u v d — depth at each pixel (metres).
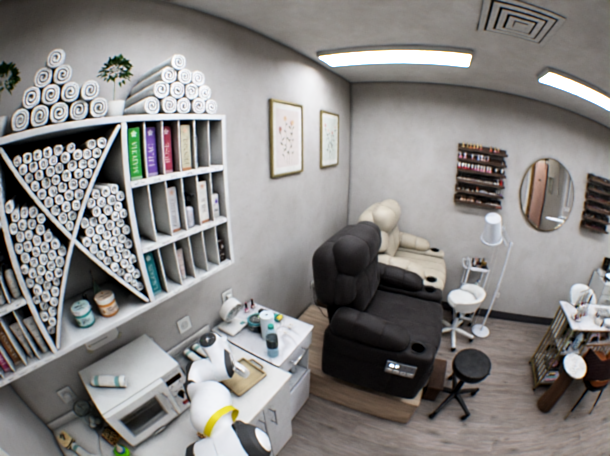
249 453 0.375
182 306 1.210
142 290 0.746
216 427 0.429
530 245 2.053
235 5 0.927
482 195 2.212
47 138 0.440
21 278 0.337
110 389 0.600
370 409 1.555
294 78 1.756
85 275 0.735
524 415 1.023
